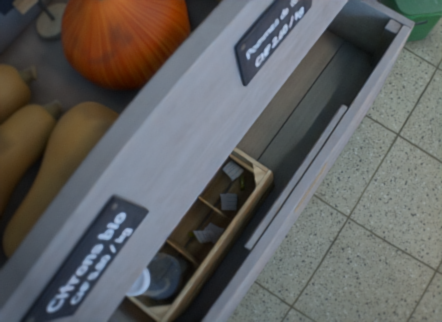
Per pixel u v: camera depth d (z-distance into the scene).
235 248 0.782
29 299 0.236
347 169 1.137
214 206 0.815
